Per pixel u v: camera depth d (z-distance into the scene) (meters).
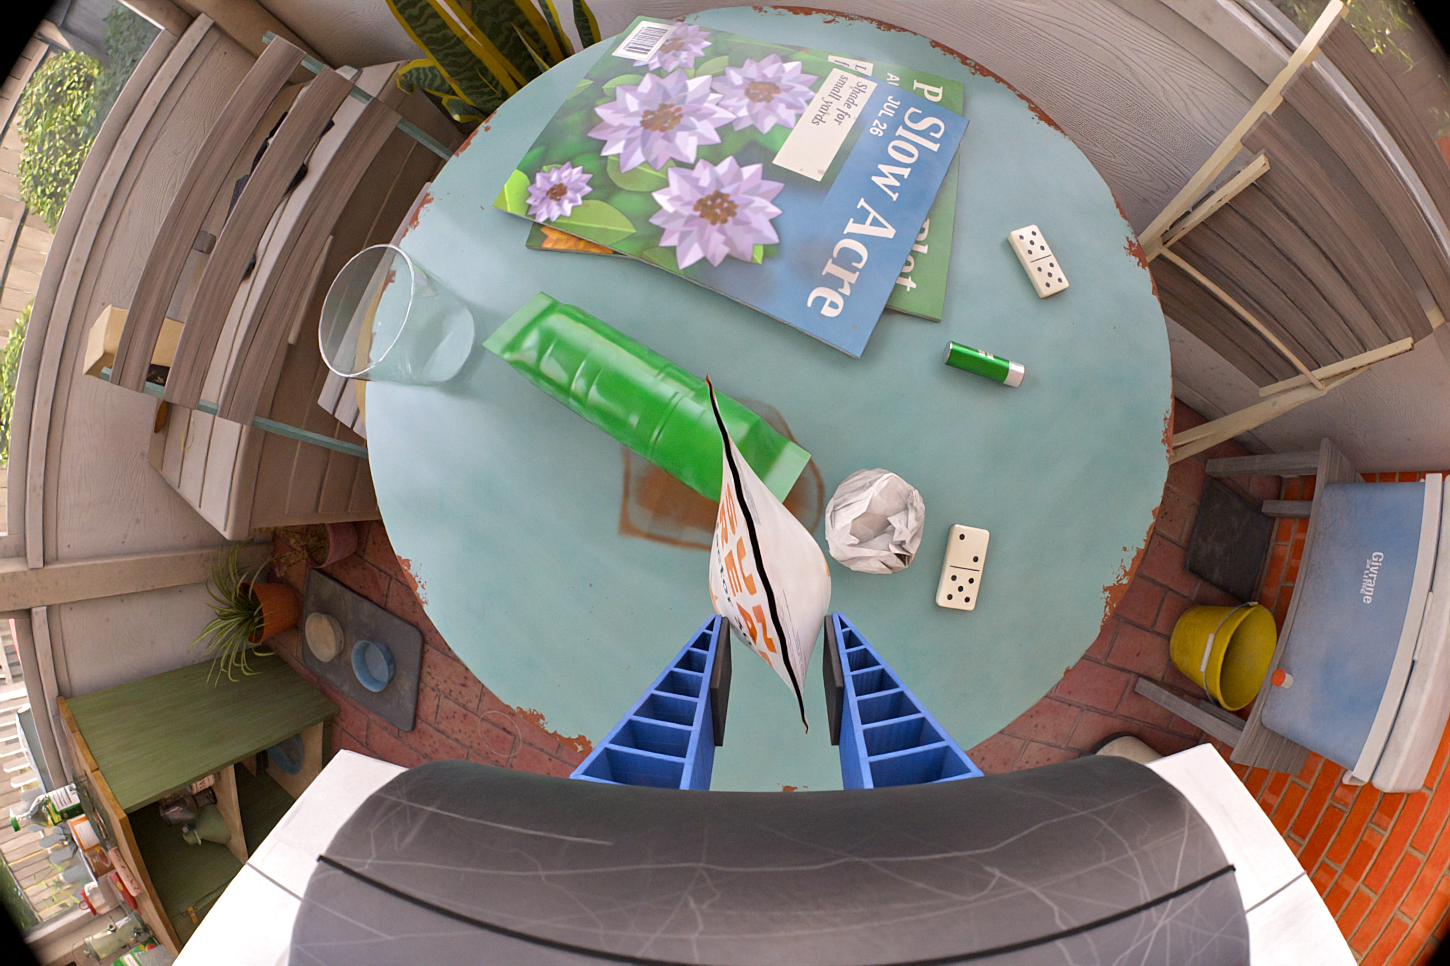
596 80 0.305
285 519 0.711
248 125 0.286
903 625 0.299
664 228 0.300
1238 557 0.912
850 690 0.108
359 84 0.552
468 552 0.321
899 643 0.299
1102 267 0.286
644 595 0.311
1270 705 0.524
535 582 0.317
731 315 0.307
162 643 0.743
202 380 0.372
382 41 0.609
